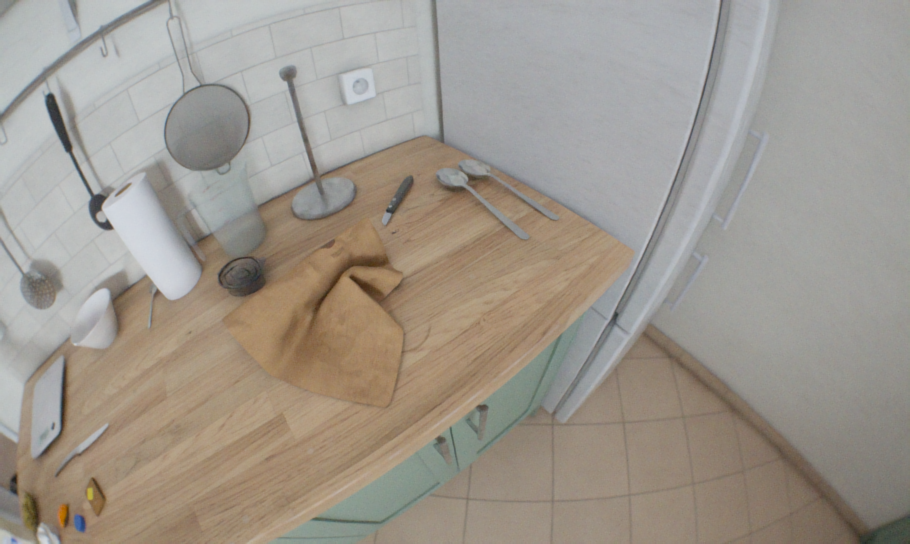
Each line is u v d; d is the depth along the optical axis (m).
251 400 0.340
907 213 0.234
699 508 0.813
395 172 0.692
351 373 0.359
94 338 0.330
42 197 0.238
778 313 0.780
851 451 0.486
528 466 1.049
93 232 0.367
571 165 0.557
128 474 0.233
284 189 0.663
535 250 0.506
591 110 0.460
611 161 0.483
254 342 0.340
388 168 0.708
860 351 0.475
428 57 0.699
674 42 0.288
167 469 0.256
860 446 0.443
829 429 0.610
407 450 0.317
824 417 0.637
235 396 0.342
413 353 0.389
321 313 0.398
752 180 0.708
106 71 0.250
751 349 0.927
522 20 0.448
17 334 0.236
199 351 0.385
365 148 0.744
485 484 1.012
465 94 0.672
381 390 0.349
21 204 0.195
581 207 0.590
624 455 1.032
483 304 0.437
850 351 0.517
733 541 0.663
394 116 0.740
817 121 0.430
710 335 1.090
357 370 0.362
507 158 0.684
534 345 0.391
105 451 0.243
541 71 0.489
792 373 0.770
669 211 0.449
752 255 0.811
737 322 0.954
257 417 0.325
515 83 0.549
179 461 0.268
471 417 0.555
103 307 0.399
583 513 0.901
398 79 0.681
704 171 0.357
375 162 0.733
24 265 0.235
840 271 0.517
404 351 0.391
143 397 0.321
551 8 0.394
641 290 0.561
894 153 0.225
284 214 0.609
